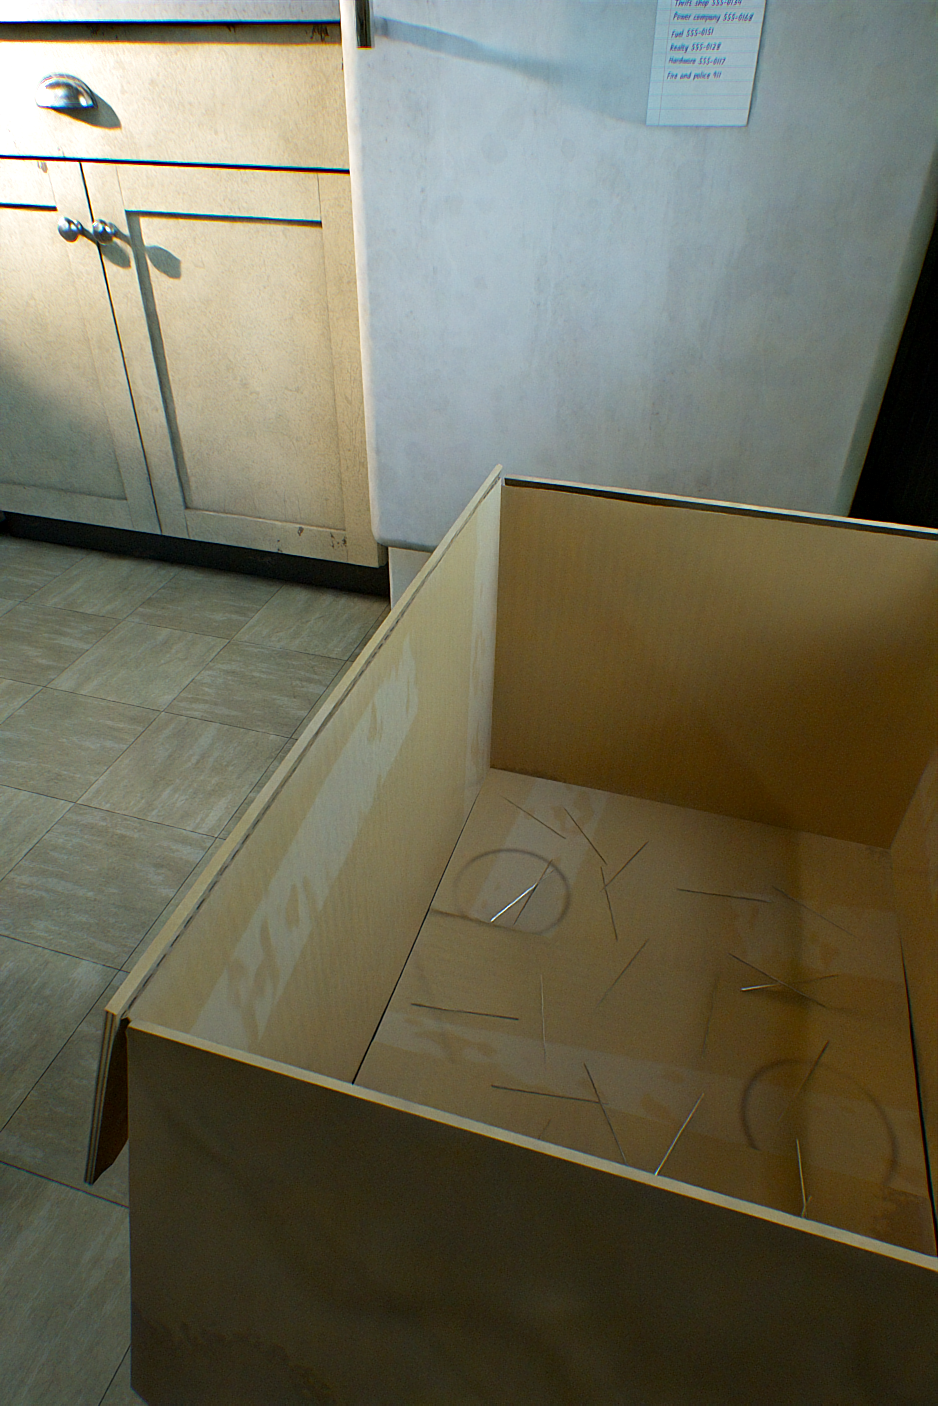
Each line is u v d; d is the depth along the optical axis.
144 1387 0.241
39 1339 0.722
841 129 0.928
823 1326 0.175
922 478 1.539
